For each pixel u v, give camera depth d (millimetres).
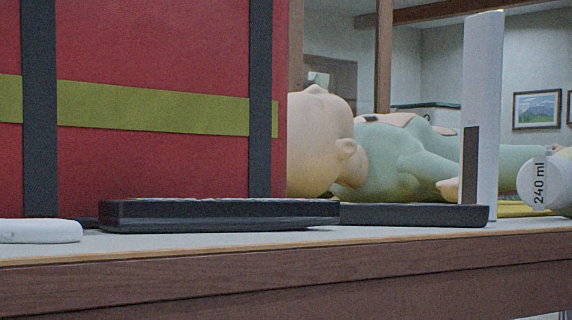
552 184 828
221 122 719
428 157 1069
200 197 710
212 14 710
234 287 497
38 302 416
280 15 760
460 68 12015
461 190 820
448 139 1151
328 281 549
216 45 714
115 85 650
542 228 716
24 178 604
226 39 721
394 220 710
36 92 608
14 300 408
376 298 586
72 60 627
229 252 494
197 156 706
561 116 11066
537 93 11258
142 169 671
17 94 599
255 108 743
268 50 750
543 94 11204
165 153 684
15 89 598
